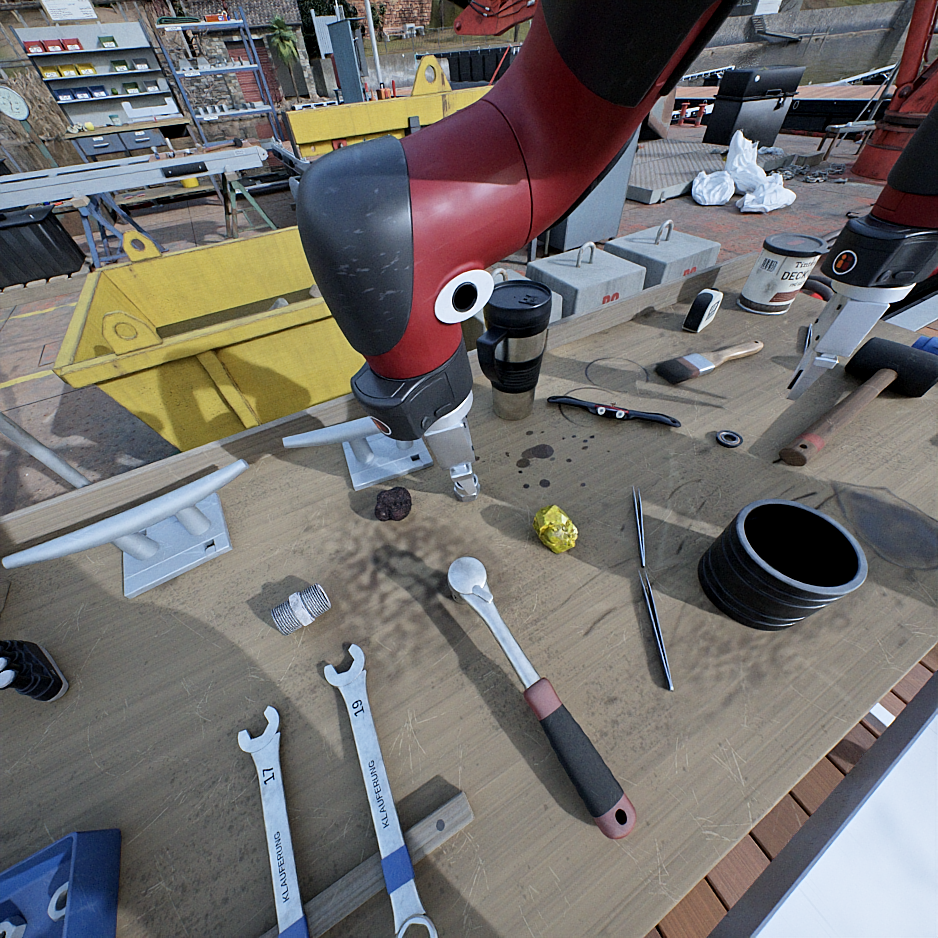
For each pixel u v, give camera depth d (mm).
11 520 472
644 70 159
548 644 381
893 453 517
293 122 1893
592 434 579
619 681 356
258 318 1151
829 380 629
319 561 462
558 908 265
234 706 362
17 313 3100
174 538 486
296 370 1349
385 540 476
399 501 483
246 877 285
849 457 518
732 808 293
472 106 219
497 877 277
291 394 1398
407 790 313
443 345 276
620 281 1933
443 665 375
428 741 334
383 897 274
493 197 221
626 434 575
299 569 456
